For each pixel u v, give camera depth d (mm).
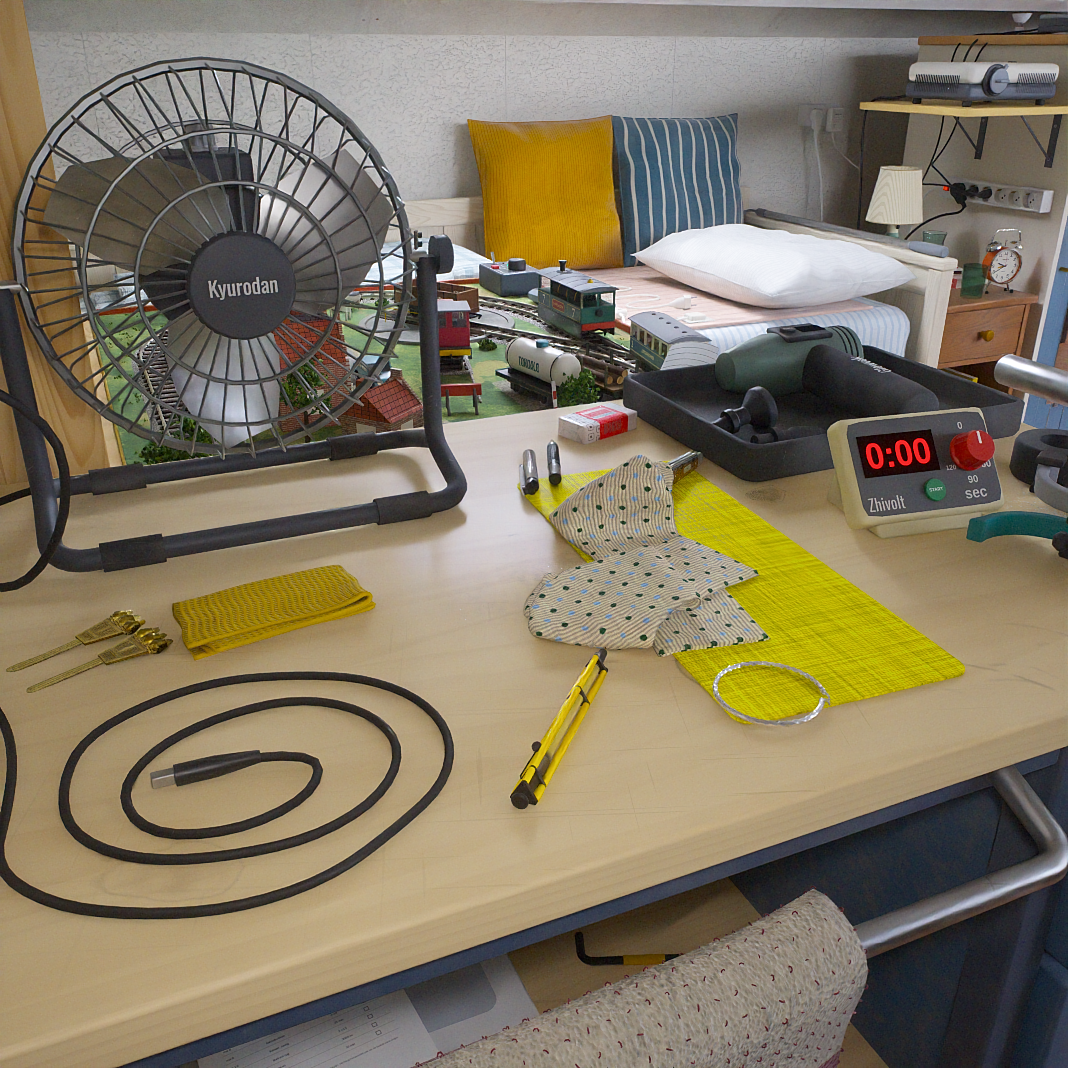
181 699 503
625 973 822
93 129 2479
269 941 367
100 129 2485
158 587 608
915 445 678
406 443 798
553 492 734
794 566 630
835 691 508
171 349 622
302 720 488
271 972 358
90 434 808
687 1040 387
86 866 401
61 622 570
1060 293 2786
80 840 410
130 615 565
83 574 622
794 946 419
